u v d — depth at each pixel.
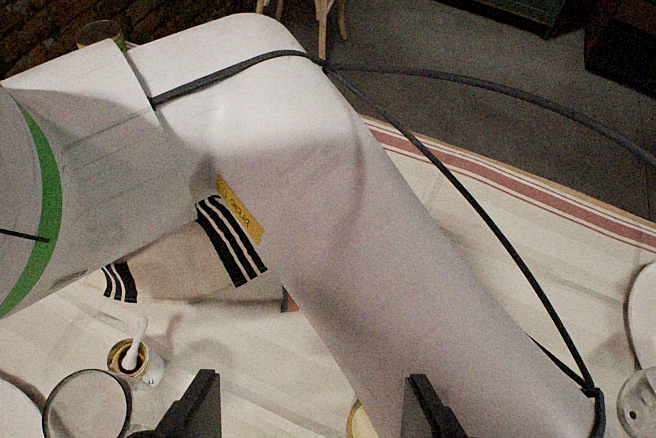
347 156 0.207
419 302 0.187
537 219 0.574
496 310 0.199
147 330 0.462
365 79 1.897
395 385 0.186
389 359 0.187
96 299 0.478
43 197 0.146
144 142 0.196
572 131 1.798
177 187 0.216
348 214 0.197
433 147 0.631
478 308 0.192
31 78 0.187
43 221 0.149
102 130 0.187
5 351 0.437
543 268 0.532
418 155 0.624
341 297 0.197
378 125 0.653
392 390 0.188
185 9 1.723
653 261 0.546
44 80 0.186
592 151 1.738
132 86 0.193
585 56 2.160
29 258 0.143
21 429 0.383
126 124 0.191
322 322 0.210
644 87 1.969
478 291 0.201
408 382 0.142
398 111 1.790
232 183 0.224
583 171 1.667
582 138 1.778
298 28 2.100
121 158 0.193
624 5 1.709
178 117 0.211
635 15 1.716
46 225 0.153
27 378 0.423
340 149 0.208
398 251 0.194
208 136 0.221
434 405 0.123
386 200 0.203
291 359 0.454
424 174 0.606
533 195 0.594
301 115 0.211
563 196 0.596
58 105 0.181
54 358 0.438
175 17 1.688
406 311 0.187
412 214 0.207
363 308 0.192
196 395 0.126
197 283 0.486
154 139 0.198
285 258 0.213
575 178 1.642
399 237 0.197
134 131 0.193
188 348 0.454
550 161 1.684
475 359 0.178
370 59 1.983
